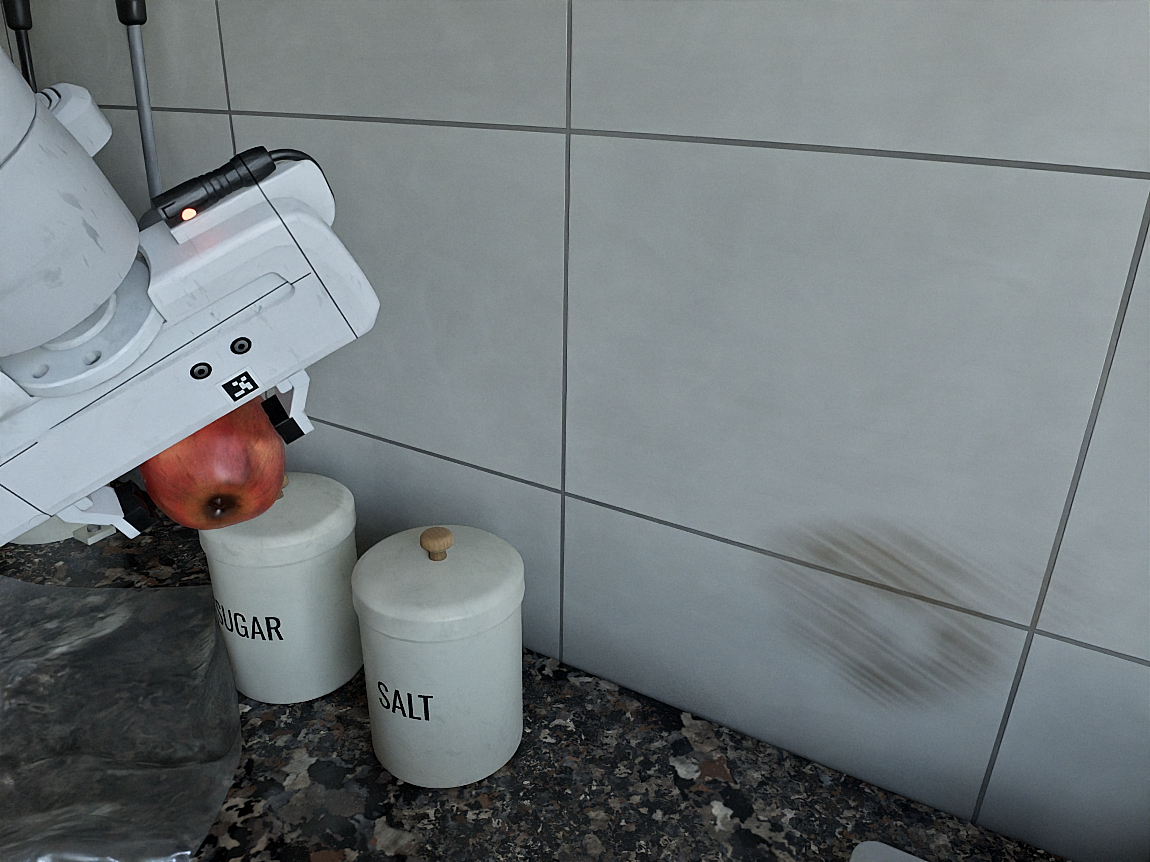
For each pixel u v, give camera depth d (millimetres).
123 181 606
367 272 513
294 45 482
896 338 366
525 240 447
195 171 562
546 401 476
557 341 458
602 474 473
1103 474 341
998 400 353
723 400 419
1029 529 364
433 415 525
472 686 418
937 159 334
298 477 514
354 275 339
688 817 427
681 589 473
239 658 488
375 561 431
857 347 376
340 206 506
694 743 475
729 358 410
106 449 325
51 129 246
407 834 414
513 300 464
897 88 332
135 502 368
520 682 456
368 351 535
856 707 440
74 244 252
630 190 406
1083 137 306
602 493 478
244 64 506
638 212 408
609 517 481
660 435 445
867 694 434
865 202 353
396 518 576
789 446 409
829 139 352
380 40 450
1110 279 317
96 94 589
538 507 506
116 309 299
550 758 462
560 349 459
